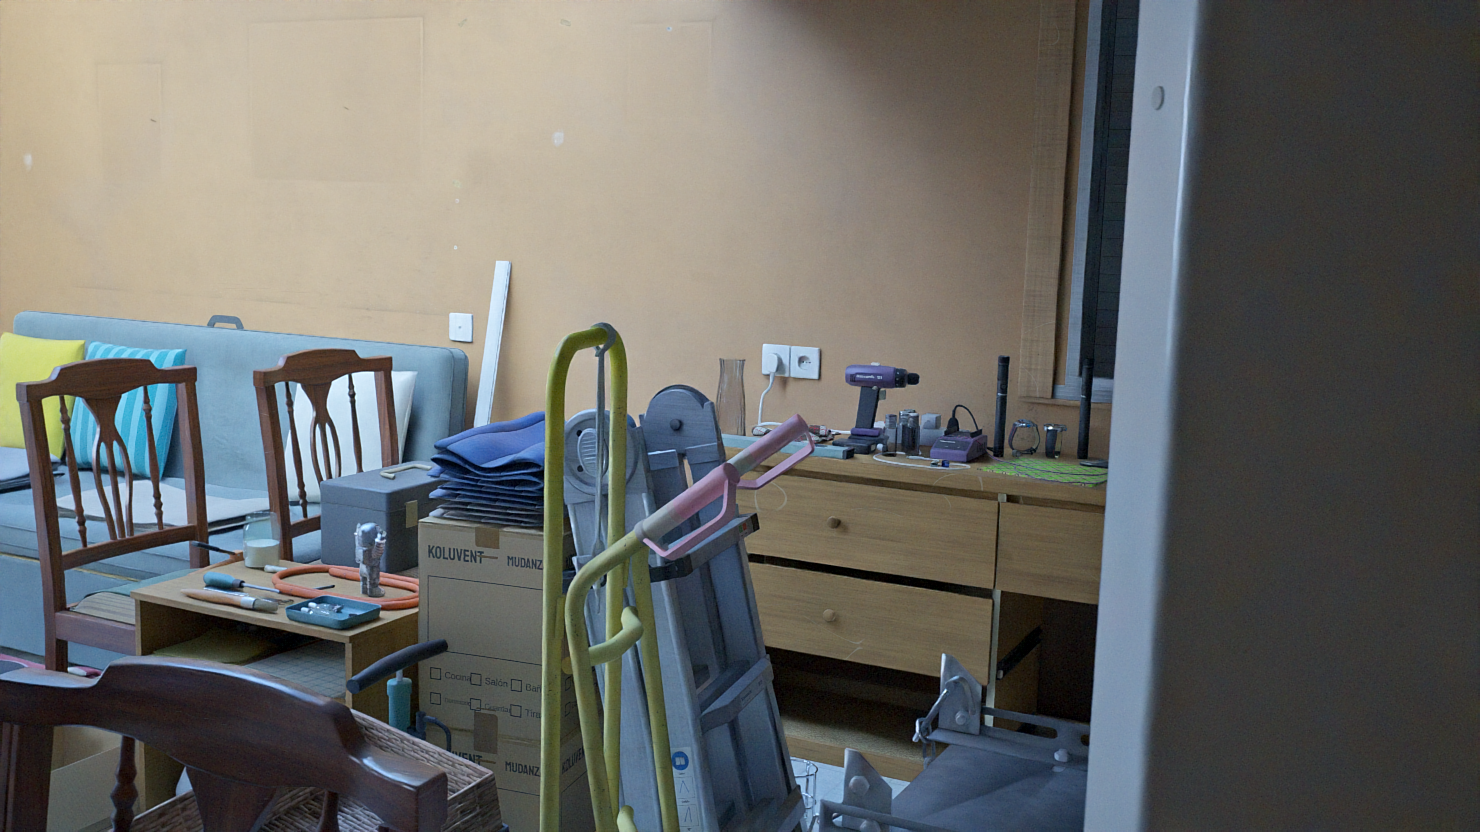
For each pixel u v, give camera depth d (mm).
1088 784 573
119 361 3278
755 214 3891
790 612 3471
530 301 4250
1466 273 525
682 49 3933
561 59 4109
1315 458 524
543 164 4176
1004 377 3446
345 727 1097
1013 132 3552
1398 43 506
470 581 2575
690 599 2845
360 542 2721
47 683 1216
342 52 4458
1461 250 523
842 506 3378
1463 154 518
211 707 1162
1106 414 3528
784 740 2864
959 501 3247
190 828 1858
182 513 3847
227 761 1161
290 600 2674
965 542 3252
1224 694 530
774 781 2836
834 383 3843
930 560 3294
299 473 3523
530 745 2576
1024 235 3569
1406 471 532
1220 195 501
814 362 3852
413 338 4460
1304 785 543
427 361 4192
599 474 2140
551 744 2007
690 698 2463
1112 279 3640
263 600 2619
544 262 4212
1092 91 3452
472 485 2592
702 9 3893
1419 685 547
